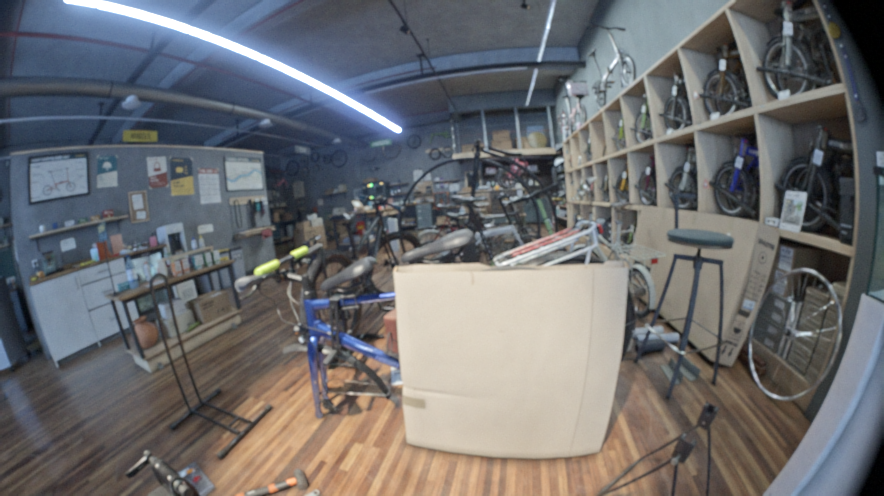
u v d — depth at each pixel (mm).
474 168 2151
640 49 2015
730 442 530
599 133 3550
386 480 819
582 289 732
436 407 915
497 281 800
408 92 6671
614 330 726
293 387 1404
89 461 559
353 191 9972
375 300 1029
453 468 852
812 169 397
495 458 869
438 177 9149
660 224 1768
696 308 1196
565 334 755
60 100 1686
